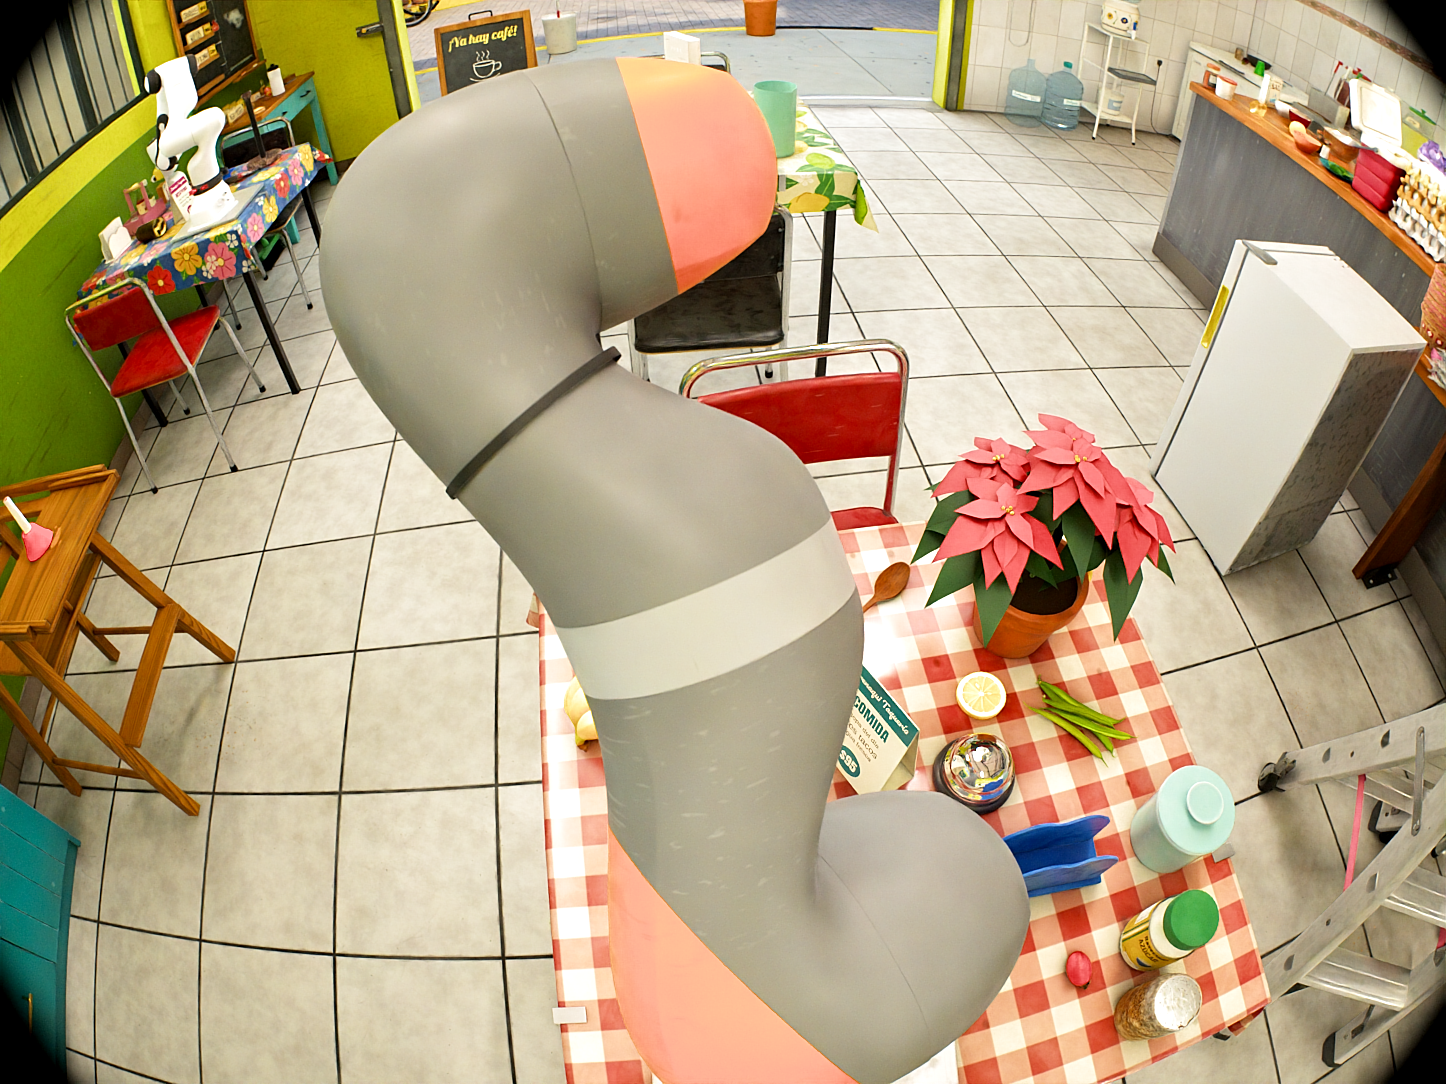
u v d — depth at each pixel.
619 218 0.284
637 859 0.321
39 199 1.636
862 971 0.312
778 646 0.300
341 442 2.353
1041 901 0.732
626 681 0.306
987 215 3.274
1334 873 1.313
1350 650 1.718
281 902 1.394
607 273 0.299
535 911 1.428
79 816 1.455
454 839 1.526
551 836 0.804
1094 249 3.112
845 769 0.838
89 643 1.829
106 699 1.704
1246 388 1.655
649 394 0.306
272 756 1.633
